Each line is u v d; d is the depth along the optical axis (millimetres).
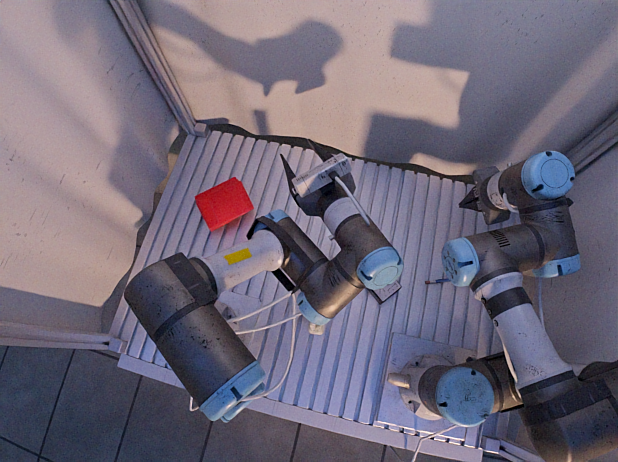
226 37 637
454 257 435
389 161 896
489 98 616
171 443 1384
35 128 488
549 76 542
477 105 642
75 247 628
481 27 497
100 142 646
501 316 395
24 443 1373
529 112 633
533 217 446
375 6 511
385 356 755
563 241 428
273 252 497
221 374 331
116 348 733
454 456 679
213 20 609
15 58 428
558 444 303
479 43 524
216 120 933
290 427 1403
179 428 1404
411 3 488
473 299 782
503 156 774
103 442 1383
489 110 643
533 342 364
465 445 683
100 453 1367
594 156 614
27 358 1498
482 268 420
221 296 779
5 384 1457
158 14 608
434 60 573
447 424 683
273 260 499
